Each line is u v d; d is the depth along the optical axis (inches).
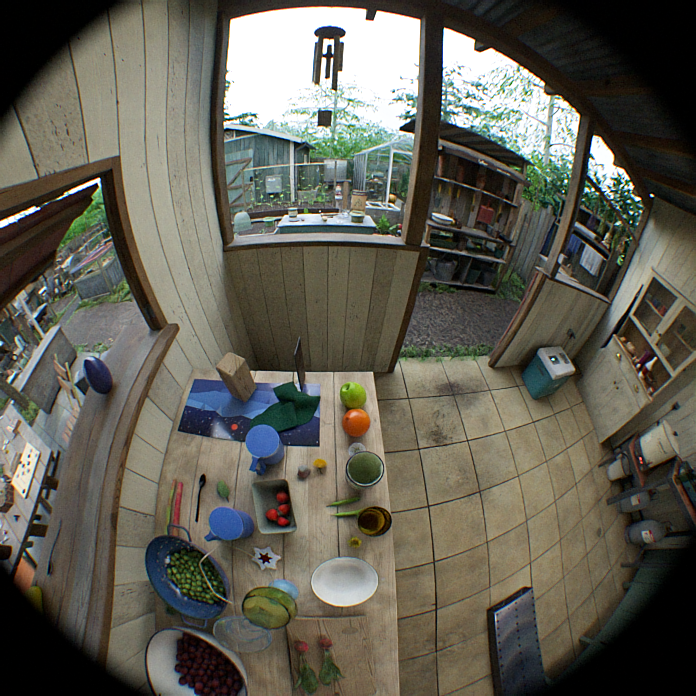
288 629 6.94
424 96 18.73
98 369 13.31
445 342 81.29
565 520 26.13
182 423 23.38
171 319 24.53
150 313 20.51
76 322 82.07
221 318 40.76
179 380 26.25
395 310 53.10
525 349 66.57
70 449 8.57
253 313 52.01
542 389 57.21
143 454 16.11
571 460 41.22
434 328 86.58
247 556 13.61
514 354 68.16
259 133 157.89
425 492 44.46
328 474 21.31
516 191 74.21
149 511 13.34
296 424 24.91
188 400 25.89
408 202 36.05
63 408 39.71
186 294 27.89
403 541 35.71
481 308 99.76
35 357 29.77
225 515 13.91
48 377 36.48
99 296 98.94
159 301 21.62
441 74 14.06
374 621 8.42
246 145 166.49
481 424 57.07
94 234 182.27
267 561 13.39
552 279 43.21
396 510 41.60
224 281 41.05
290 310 52.01
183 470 19.14
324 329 56.66
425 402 63.09
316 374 30.62
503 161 78.78
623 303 38.49
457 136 71.90
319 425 25.37
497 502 39.20
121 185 10.01
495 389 66.10
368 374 30.96
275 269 44.23
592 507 23.52
